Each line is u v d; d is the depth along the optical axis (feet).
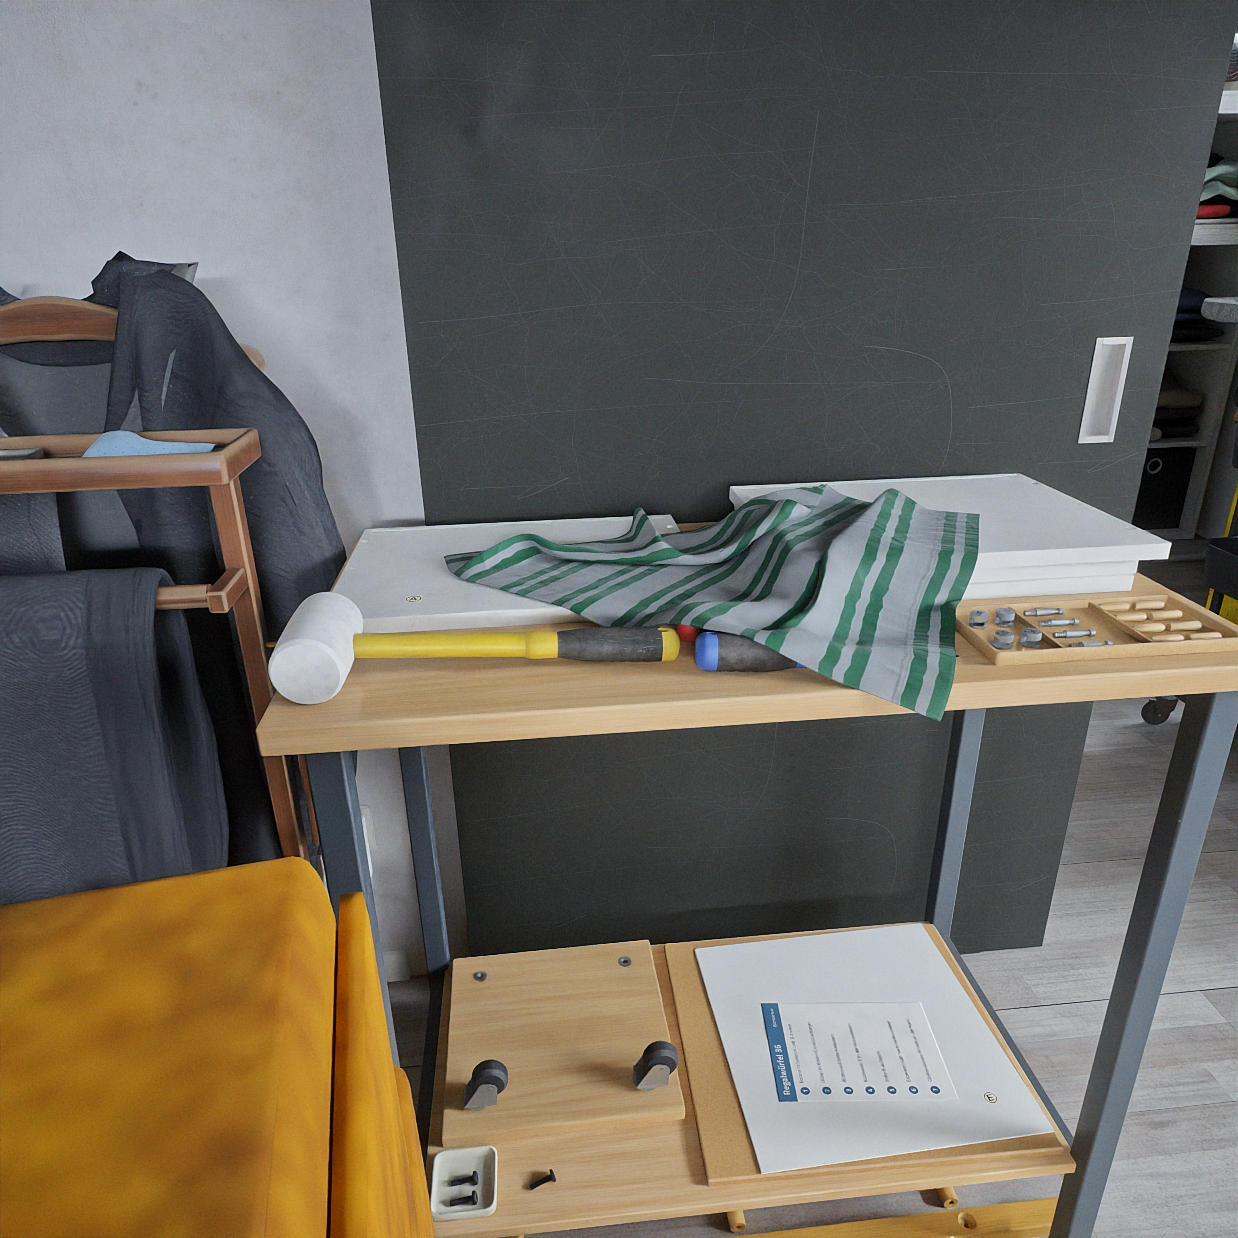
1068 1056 4.368
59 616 2.620
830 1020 3.821
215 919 1.087
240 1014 0.949
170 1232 0.738
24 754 2.745
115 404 3.135
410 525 3.966
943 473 3.874
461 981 4.050
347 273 3.550
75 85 3.226
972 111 3.337
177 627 2.870
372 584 2.898
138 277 3.060
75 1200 0.765
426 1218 1.786
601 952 4.197
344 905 1.277
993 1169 3.249
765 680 2.331
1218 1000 4.665
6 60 3.177
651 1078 3.462
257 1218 0.749
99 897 1.130
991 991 4.751
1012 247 3.539
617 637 2.399
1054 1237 3.440
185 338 3.085
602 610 2.662
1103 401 3.862
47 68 3.198
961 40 3.244
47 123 3.261
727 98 3.242
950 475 3.881
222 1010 0.954
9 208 3.352
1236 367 10.947
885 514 2.973
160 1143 0.812
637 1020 3.827
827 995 3.949
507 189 3.285
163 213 3.408
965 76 3.290
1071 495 3.973
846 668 2.303
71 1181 0.780
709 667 2.332
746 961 4.144
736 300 3.514
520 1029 3.796
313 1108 0.915
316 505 3.177
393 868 4.655
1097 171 3.462
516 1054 3.680
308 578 3.211
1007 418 3.807
